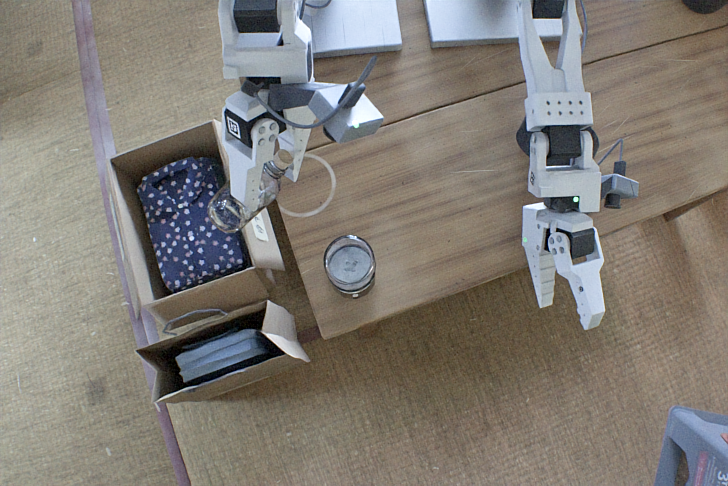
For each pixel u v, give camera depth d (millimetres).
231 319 1018
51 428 1210
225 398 1230
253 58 380
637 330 1256
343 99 353
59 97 1427
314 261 592
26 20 1498
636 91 639
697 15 670
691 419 1163
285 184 613
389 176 614
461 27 644
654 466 1176
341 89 370
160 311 1082
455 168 616
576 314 1268
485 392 1227
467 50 654
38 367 1247
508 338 1257
